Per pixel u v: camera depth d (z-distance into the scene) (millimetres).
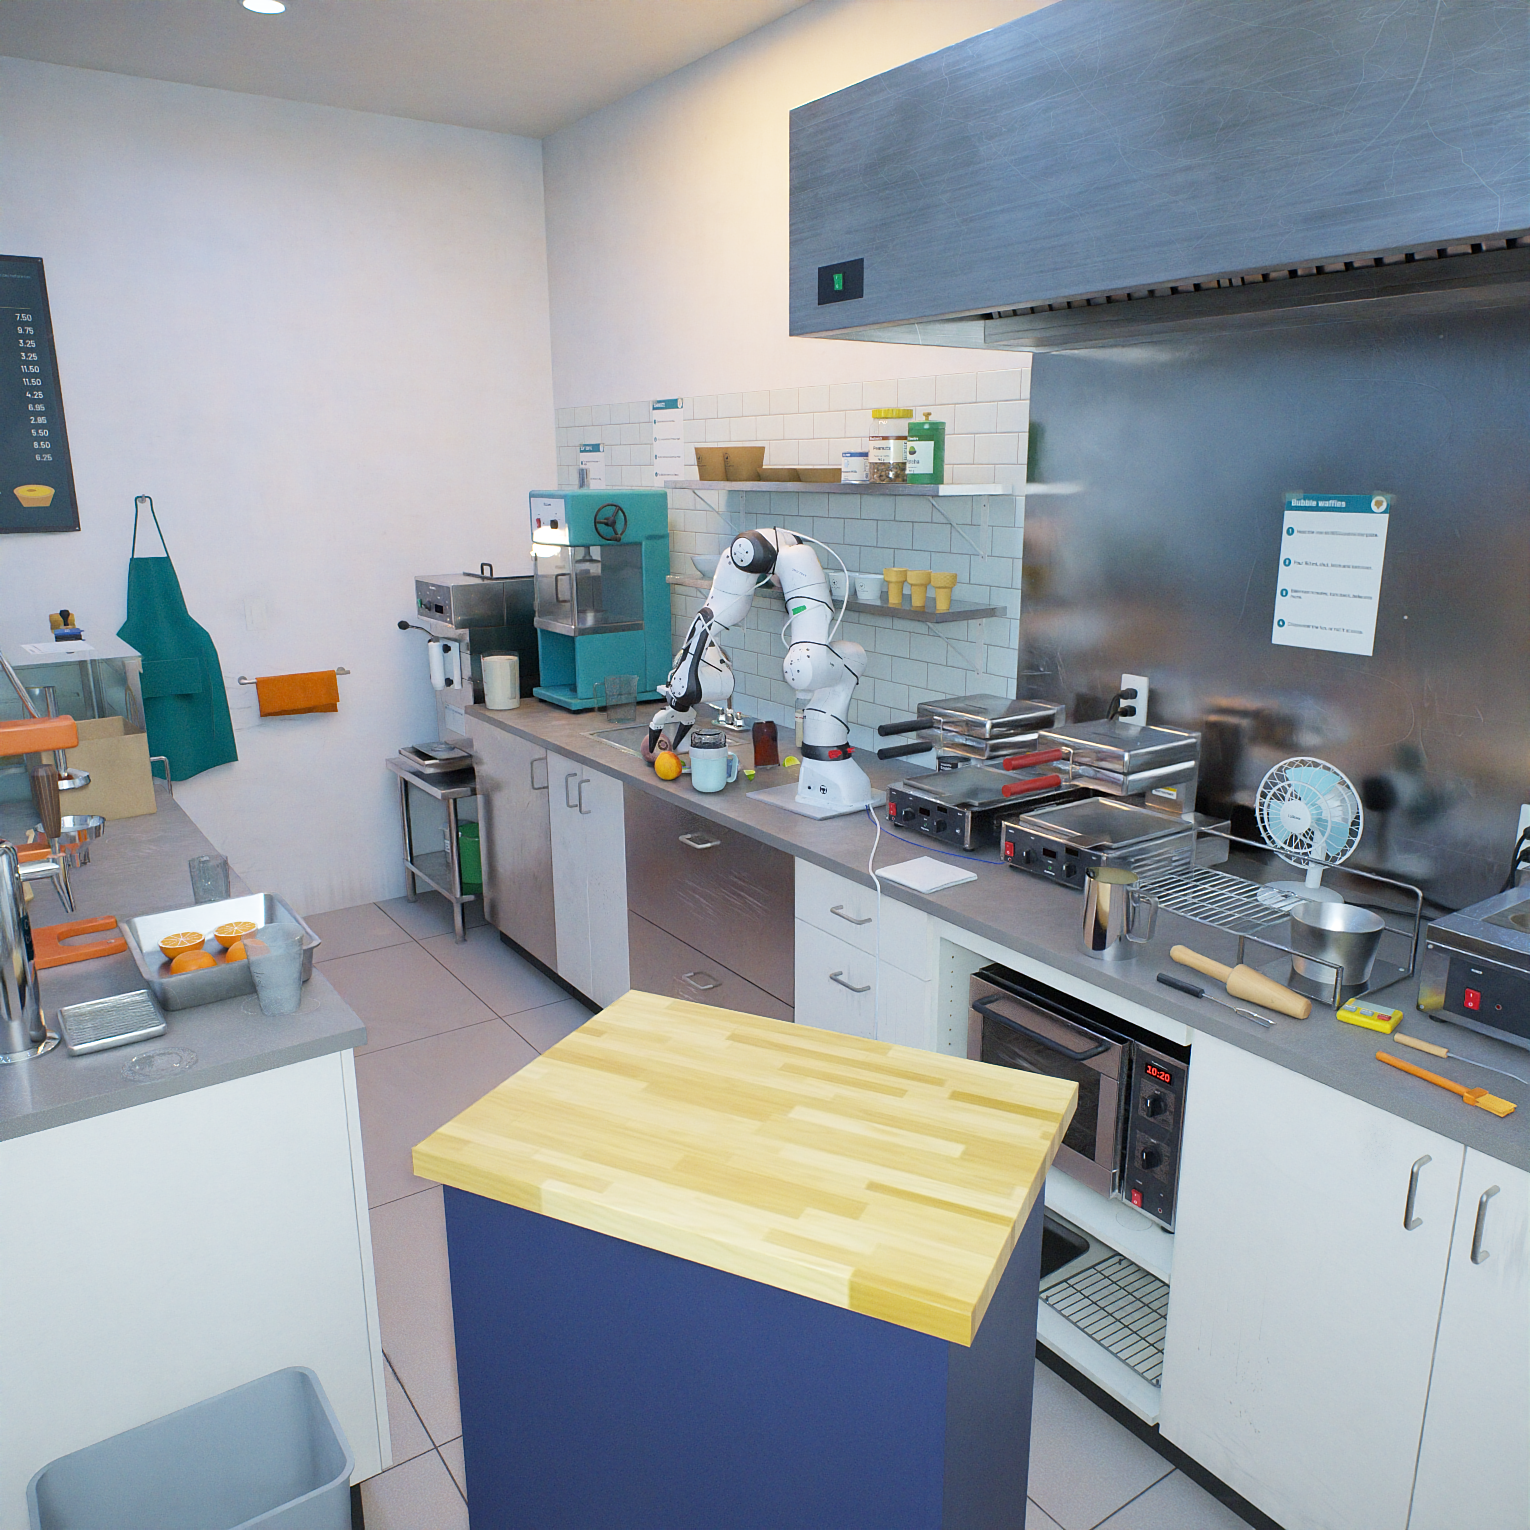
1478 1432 1627
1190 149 1676
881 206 2194
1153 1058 2107
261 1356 1868
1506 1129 1546
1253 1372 1918
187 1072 1709
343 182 4363
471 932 4639
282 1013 1891
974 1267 1271
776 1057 1722
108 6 3349
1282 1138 1812
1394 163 1459
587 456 4786
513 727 3961
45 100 3825
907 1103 1596
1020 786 2327
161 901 2380
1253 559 2480
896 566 3379
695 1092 1627
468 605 4378
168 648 4306
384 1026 3866
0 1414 1667
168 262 4103
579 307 4677
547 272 4853
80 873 2546
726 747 3126
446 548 4845
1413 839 2291
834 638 3656
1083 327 2525
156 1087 1688
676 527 4312
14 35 3570
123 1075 1701
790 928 2824
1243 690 2543
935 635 3289
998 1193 1399
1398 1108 1633
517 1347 1527
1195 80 1655
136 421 4143
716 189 3831
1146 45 1709
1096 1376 2212
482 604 4407
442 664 4551
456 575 4656
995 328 2723
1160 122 1708
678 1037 1783
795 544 3060
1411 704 2257
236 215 4191
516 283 4792
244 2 3308
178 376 4188
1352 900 2353
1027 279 1944
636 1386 1451
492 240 4705
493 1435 1584
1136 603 2734
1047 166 1879
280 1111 1807
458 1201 1513
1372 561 2278
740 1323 1359
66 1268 1678
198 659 4373
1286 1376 1868
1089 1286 2427
